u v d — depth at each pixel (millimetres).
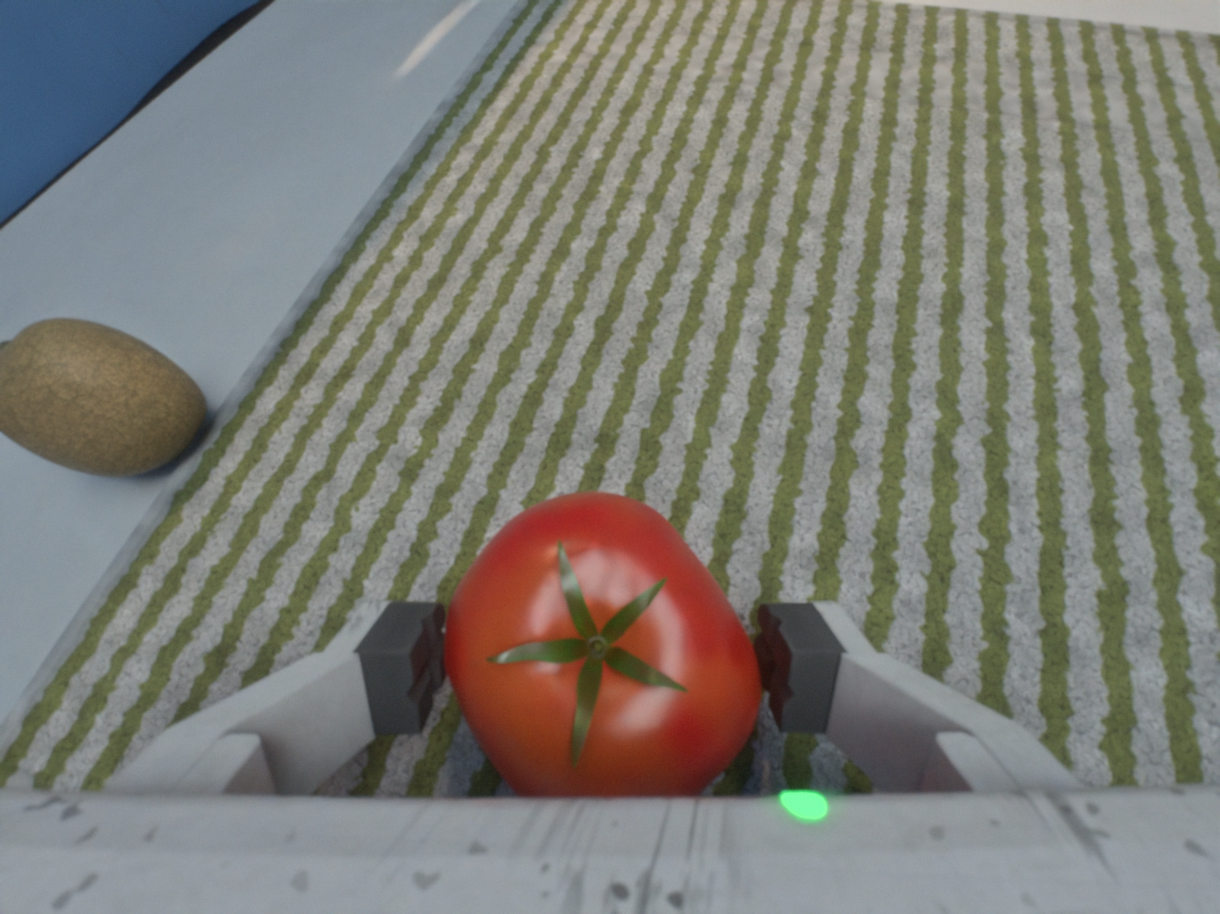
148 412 137
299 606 135
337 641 79
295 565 140
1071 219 172
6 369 122
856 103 208
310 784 72
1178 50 209
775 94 215
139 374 136
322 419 161
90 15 238
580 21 253
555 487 144
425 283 183
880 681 72
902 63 218
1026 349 151
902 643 120
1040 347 151
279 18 292
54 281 207
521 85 233
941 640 119
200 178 229
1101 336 151
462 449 152
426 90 245
